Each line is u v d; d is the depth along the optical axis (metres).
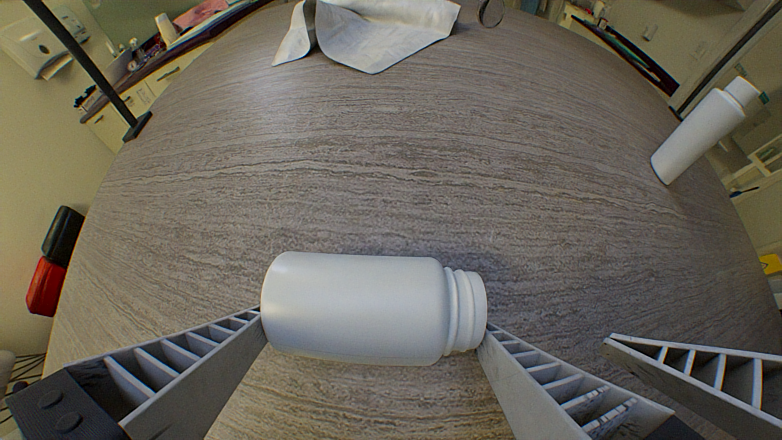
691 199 0.156
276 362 0.108
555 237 0.138
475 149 0.170
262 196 0.155
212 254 0.136
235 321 0.072
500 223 0.143
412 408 0.098
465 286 0.088
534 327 0.114
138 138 0.221
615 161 0.173
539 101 0.207
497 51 0.263
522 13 0.458
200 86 0.257
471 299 0.083
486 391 0.100
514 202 0.150
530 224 0.143
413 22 0.281
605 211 0.146
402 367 0.109
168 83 0.571
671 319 0.095
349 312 0.077
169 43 0.462
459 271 0.099
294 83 0.220
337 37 0.244
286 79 0.226
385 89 0.205
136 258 0.132
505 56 0.256
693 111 0.087
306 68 0.235
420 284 0.082
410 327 0.076
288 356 0.110
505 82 0.219
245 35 0.361
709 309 0.084
